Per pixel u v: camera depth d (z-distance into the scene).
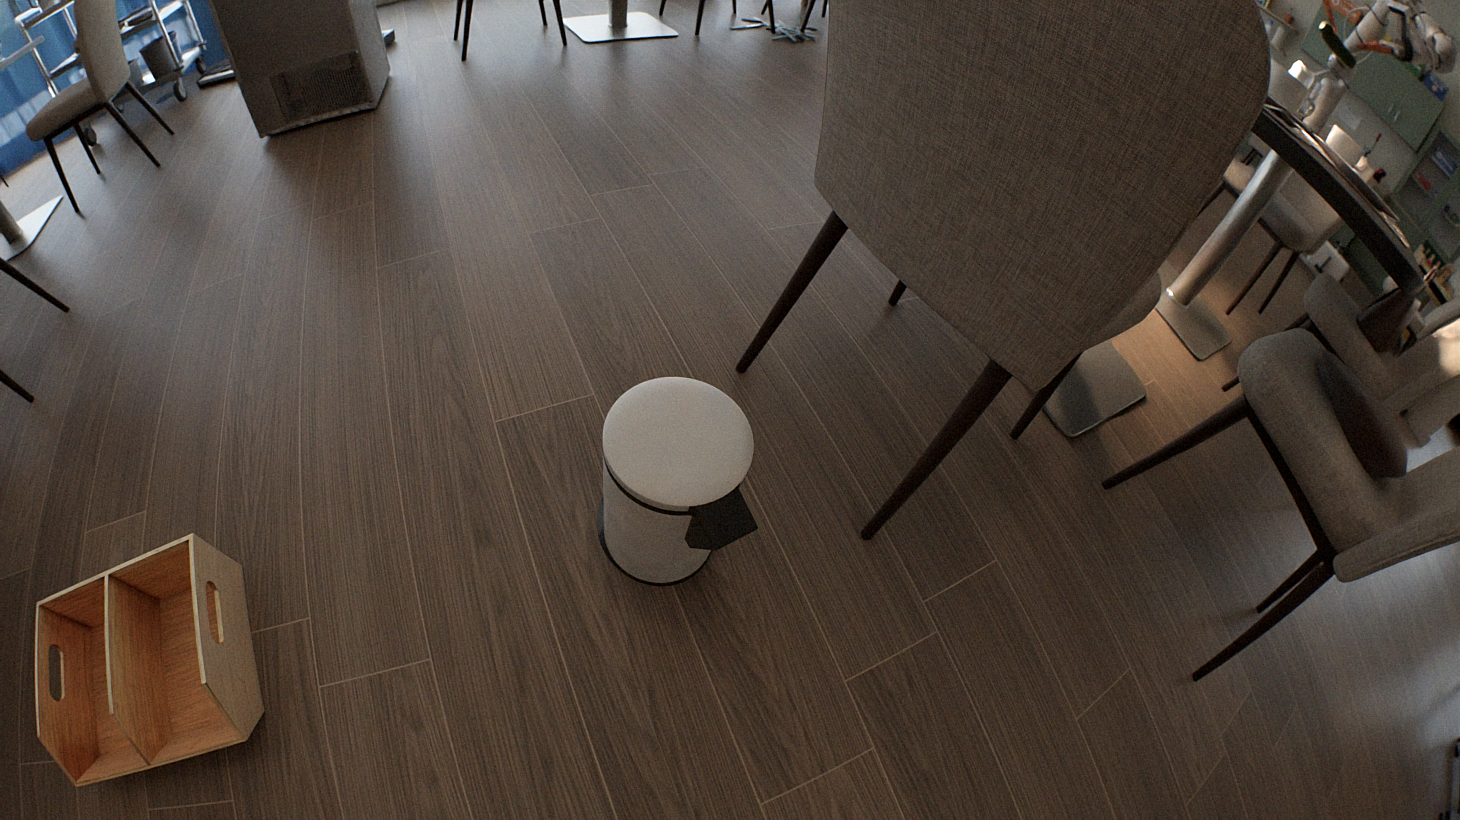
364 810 0.603
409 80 1.825
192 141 1.738
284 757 0.632
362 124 1.614
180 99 2.050
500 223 1.241
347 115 1.674
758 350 0.933
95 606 0.661
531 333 1.043
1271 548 0.736
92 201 1.576
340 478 0.875
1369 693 0.462
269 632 0.730
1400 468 0.265
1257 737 0.525
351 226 1.265
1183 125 0.206
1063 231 0.359
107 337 1.100
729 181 1.345
